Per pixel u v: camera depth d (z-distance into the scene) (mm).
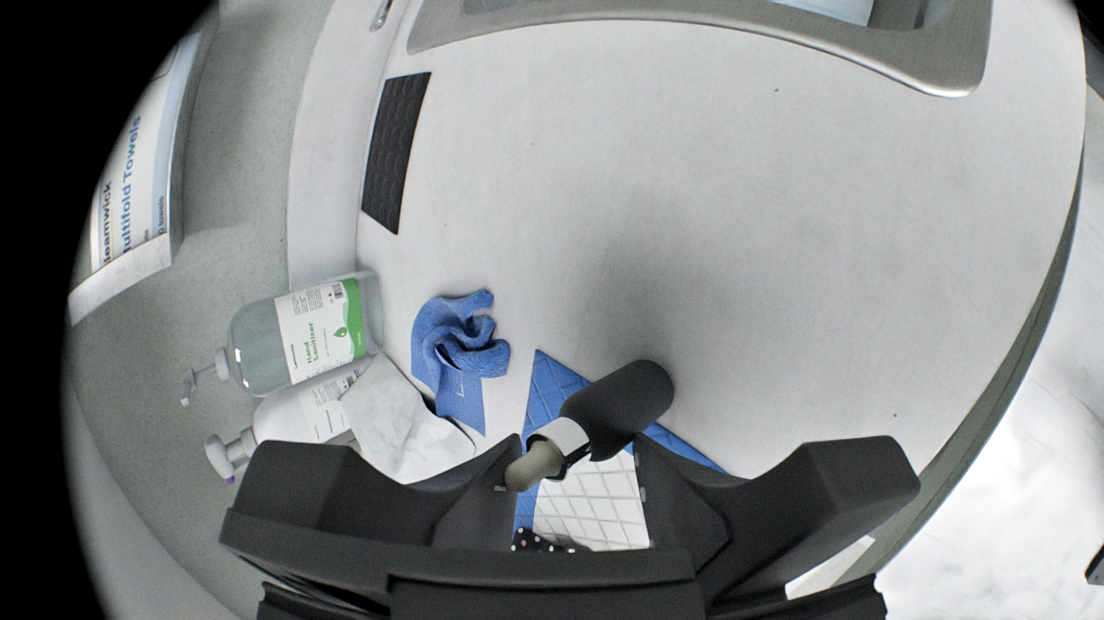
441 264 254
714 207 143
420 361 308
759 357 158
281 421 274
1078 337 102
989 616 177
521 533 311
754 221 137
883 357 129
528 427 258
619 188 161
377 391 341
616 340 194
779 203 129
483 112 182
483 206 210
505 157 187
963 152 79
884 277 118
